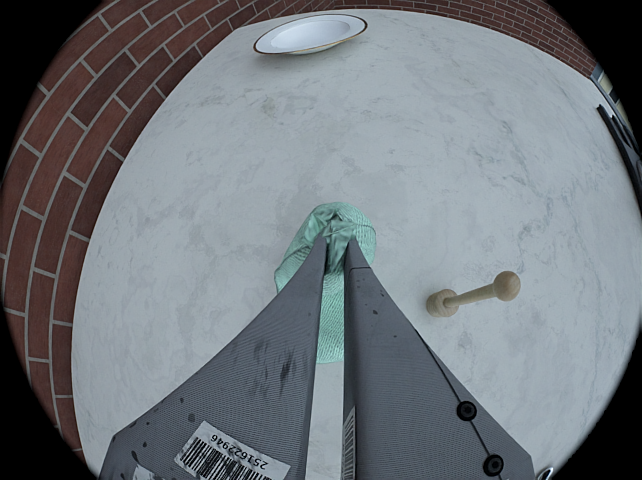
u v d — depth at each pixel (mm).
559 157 180
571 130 186
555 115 200
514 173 187
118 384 189
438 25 322
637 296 86
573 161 173
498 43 281
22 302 137
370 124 237
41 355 158
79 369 208
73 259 277
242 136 269
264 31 422
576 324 123
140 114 372
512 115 211
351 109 250
